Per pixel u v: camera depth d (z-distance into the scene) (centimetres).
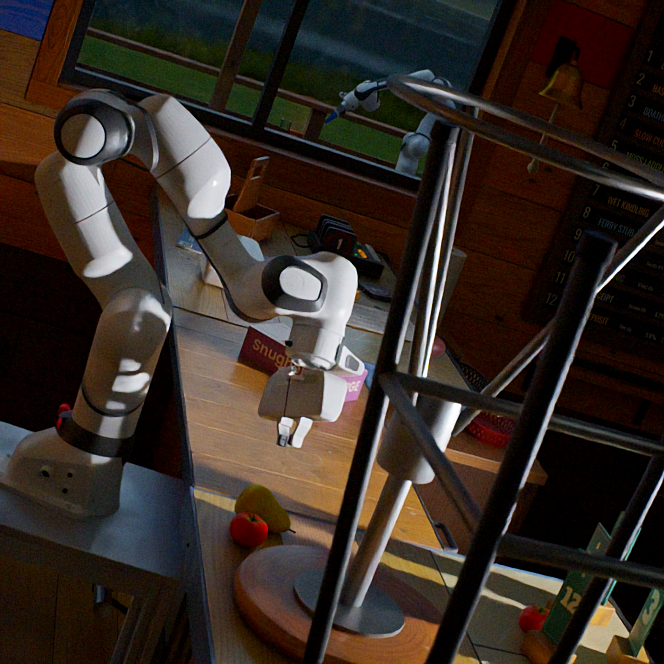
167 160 205.2
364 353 324.9
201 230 217.1
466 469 333.7
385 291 385.7
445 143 134.7
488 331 457.3
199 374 270.1
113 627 368.2
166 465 415.2
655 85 433.5
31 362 437.1
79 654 349.3
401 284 138.0
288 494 229.1
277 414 217.7
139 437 451.8
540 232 447.9
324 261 217.4
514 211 444.0
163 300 217.7
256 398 268.5
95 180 209.8
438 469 119.1
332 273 217.1
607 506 488.3
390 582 202.3
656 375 472.9
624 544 152.3
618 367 469.5
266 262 213.6
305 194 431.6
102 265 210.9
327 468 246.5
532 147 151.1
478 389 384.6
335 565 144.5
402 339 139.5
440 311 424.4
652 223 170.1
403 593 200.2
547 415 102.5
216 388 265.8
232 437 244.5
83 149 199.4
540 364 101.4
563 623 199.2
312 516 224.0
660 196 157.5
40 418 444.3
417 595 201.2
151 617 214.6
